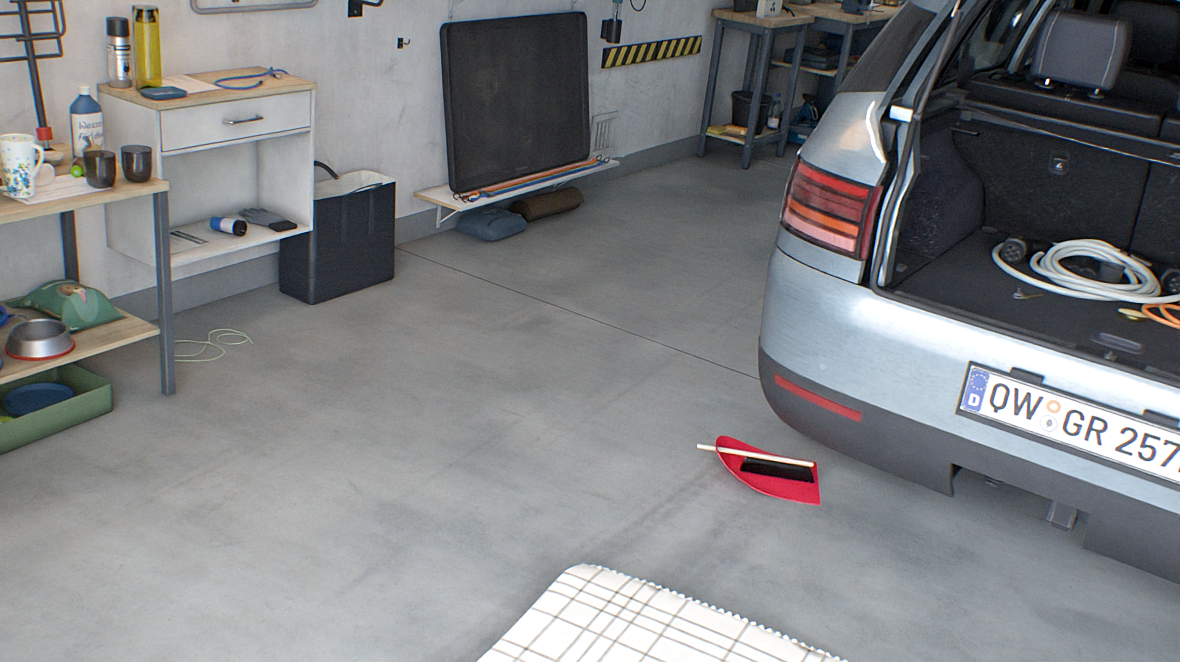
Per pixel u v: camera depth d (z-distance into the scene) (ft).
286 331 12.719
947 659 8.627
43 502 9.194
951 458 8.780
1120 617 9.393
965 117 10.249
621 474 10.637
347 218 13.449
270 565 8.766
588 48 18.160
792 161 22.786
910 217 9.846
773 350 9.605
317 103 13.660
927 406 8.743
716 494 10.494
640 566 9.303
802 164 9.262
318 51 13.418
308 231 13.091
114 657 7.646
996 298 9.225
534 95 16.986
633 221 17.923
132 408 10.753
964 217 10.596
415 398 11.582
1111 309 9.295
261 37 12.654
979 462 8.646
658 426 11.611
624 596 8.406
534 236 16.710
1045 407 8.197
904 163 8.681
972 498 10.959
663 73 20.420
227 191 12.891
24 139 9.410
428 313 13.636
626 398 12.121
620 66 19.133
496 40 16.040
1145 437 7.865
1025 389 8.242
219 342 12.271
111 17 10.914
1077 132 9.602
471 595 8.702
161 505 9.341
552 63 17.229
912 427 8.862
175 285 12.718
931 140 10.275
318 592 8.528
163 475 9.756
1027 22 13.557
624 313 14.332
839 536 10.063
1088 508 8.286
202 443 10.311
